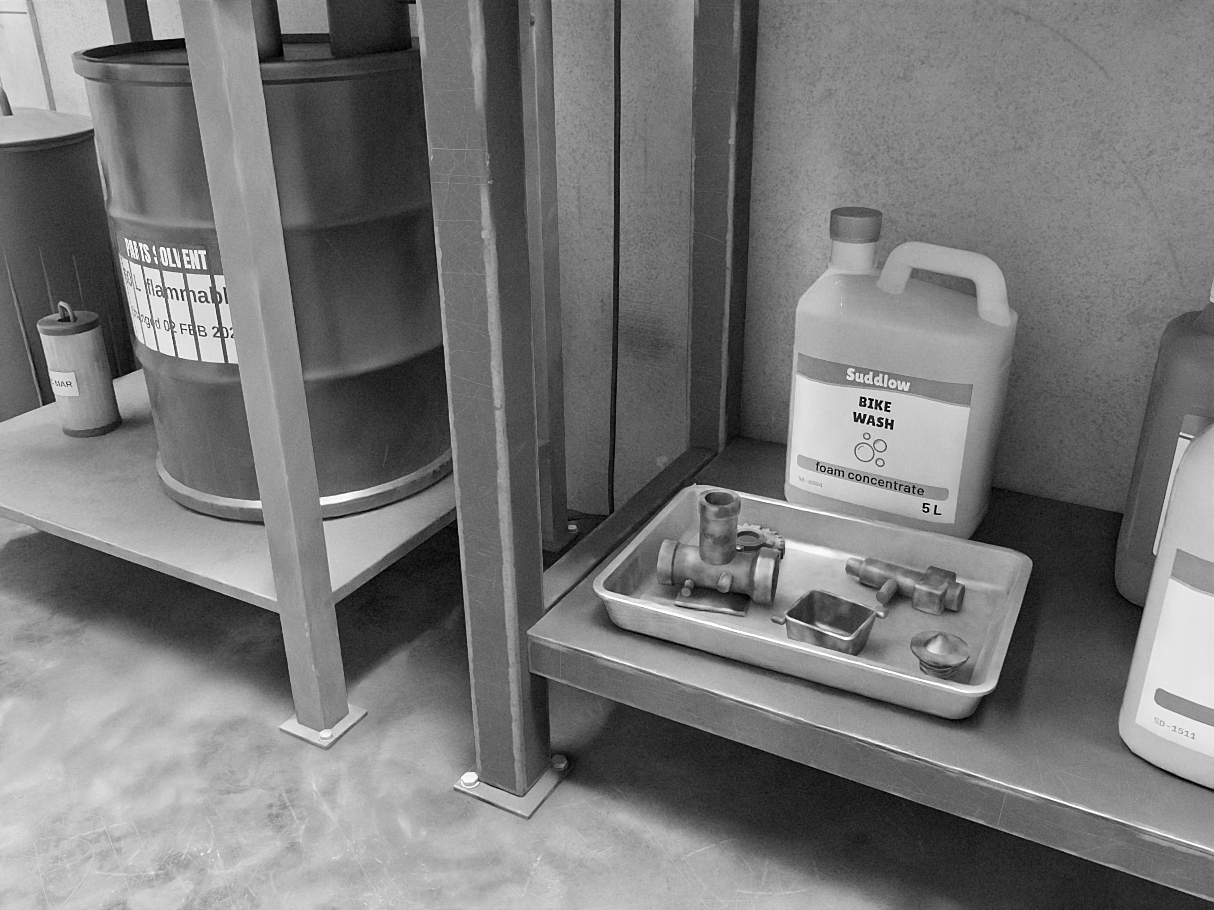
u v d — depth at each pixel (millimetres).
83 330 1288
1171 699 721
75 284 1499
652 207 1232
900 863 897
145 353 1119
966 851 908
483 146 725
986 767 752
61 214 1457
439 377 1188
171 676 1136
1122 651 872
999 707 810
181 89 954
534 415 848
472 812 954
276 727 1061
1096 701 815
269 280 866
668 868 894
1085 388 1077
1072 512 1084
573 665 893
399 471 1165
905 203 1094
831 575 973
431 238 1132
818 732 797
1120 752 764
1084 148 997
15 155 1392
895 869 891
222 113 805
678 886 877
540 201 1191
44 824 946
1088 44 965
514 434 828
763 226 1176
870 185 1104
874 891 871
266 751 1029
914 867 893
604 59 1192
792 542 1021
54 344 1286
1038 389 1100
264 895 873
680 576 928
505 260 771
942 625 901
